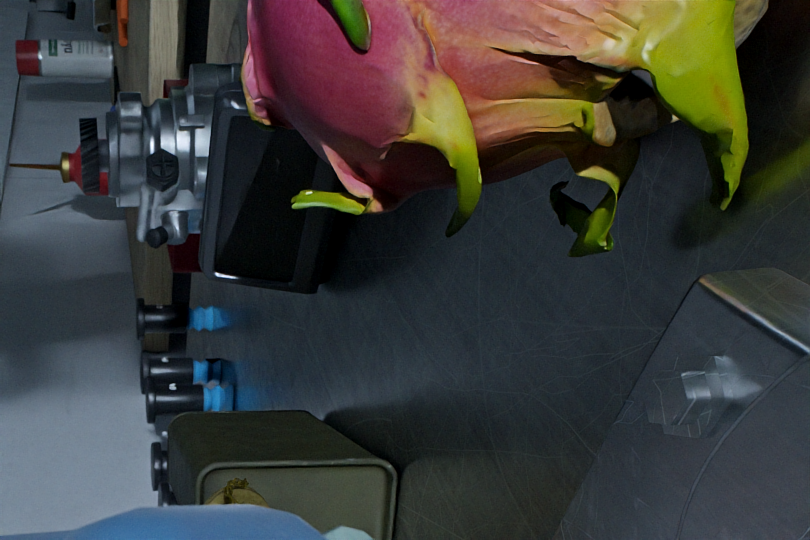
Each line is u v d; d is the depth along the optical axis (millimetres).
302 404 425
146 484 892
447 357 253
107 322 1154
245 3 549
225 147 337
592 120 140
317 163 336
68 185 1527
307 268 372
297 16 161
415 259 276
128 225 1325
